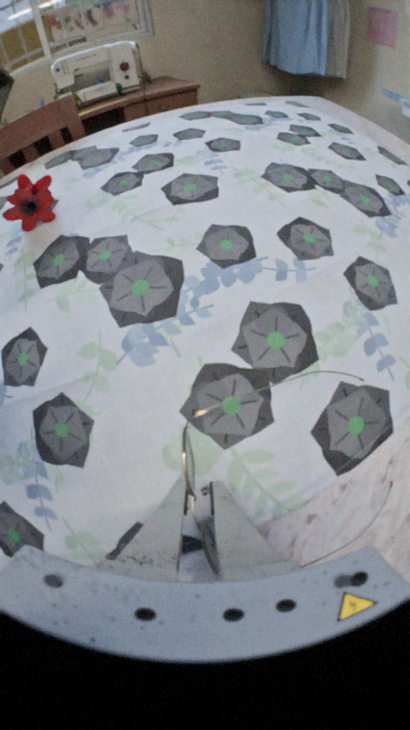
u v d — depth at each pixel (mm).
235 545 63
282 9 699
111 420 164
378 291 204
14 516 103
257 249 245
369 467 120
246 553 56
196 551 100
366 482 113
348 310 198
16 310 228
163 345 197
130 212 295
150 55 973
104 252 261
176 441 153
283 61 1004
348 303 201
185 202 296
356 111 1145
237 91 1366
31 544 88
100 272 246
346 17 584
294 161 341
